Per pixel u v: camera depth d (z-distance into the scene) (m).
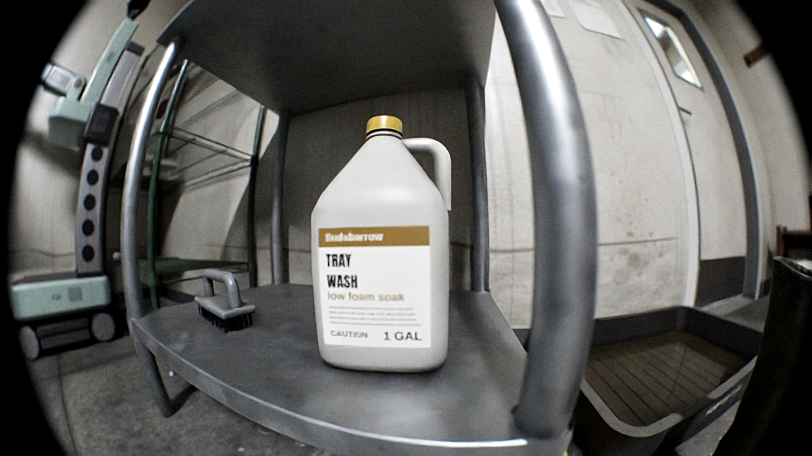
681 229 0.523
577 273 0.109
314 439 0.142
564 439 0.106
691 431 0.122
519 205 0.650
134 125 0.694
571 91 0.106
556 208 0.115
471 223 0.677
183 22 0.198
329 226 0.217
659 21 0.497
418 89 0.670
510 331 0.320
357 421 0.147
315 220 0.223
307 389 0.183
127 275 0.230
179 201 0.951
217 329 0.287
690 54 0.454
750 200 0.383
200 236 0.902
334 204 0.219
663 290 0.546
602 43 0.549
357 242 0.215
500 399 0.168
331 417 0.149
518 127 0.642
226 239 0.859
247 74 0.470
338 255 0.216
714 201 0.531
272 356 0.237
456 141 0.679
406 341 0.215
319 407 0.159
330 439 0.139
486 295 0.556
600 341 0.551
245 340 0.268
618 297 0.589
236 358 0.215
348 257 0.215
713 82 0.419
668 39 1.002
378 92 0.680
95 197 0.340
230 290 0.293
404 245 0.213
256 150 0.779
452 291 0.618
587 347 0.112
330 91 0.646
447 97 0.679
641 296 0.569
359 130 0.734
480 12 0.342
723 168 0.491
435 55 0.504
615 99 0.564
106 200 0.568
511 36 0.122
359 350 0.217
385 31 0.412
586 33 0.560
